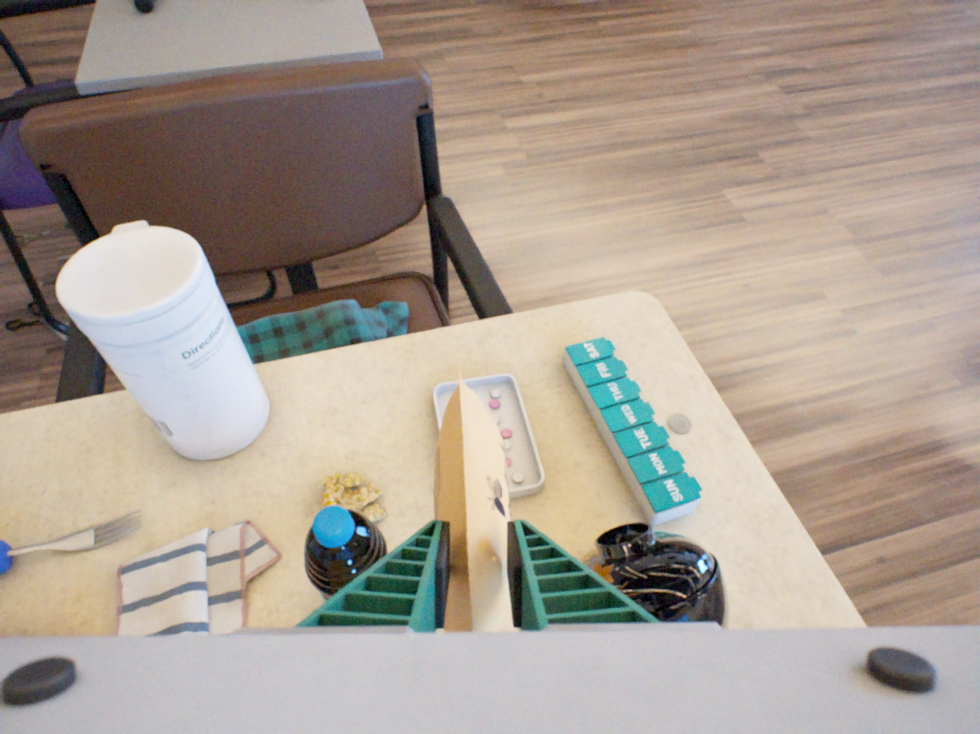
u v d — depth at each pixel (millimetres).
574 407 652
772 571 543
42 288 1804
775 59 2794
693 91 2598
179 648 69
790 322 1761
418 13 3050
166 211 927
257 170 931
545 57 2773
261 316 1098
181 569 519
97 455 607
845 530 1364
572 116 2456
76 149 835
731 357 1676
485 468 180
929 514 1391
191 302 476
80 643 70
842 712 58
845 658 67
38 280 1825
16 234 1954
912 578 1297
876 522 1377
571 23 3003
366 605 113
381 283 1178
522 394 662
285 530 561
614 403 623
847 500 1410
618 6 3139
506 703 59
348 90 898
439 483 189
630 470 580
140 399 531
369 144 960
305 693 60
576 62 2747
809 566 547
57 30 2869
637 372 683
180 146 874
